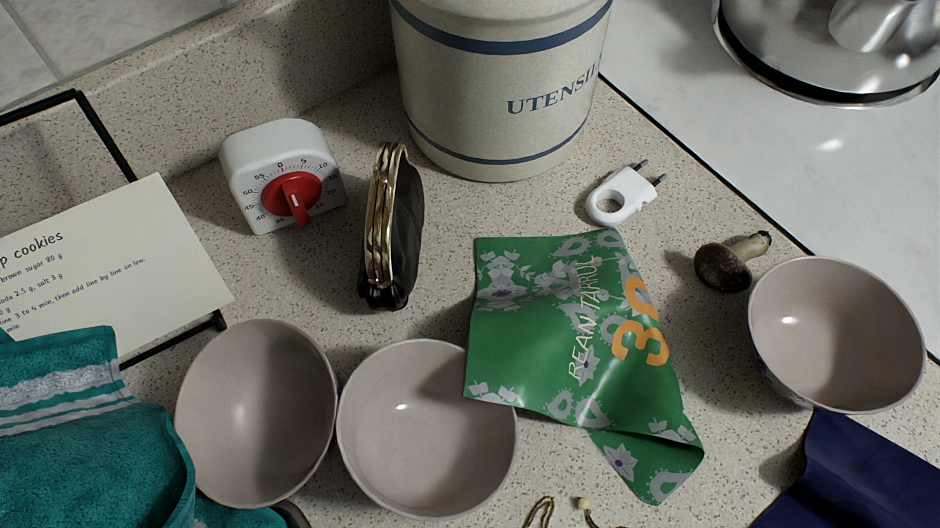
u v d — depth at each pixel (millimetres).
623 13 589
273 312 440
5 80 387
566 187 492
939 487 382
